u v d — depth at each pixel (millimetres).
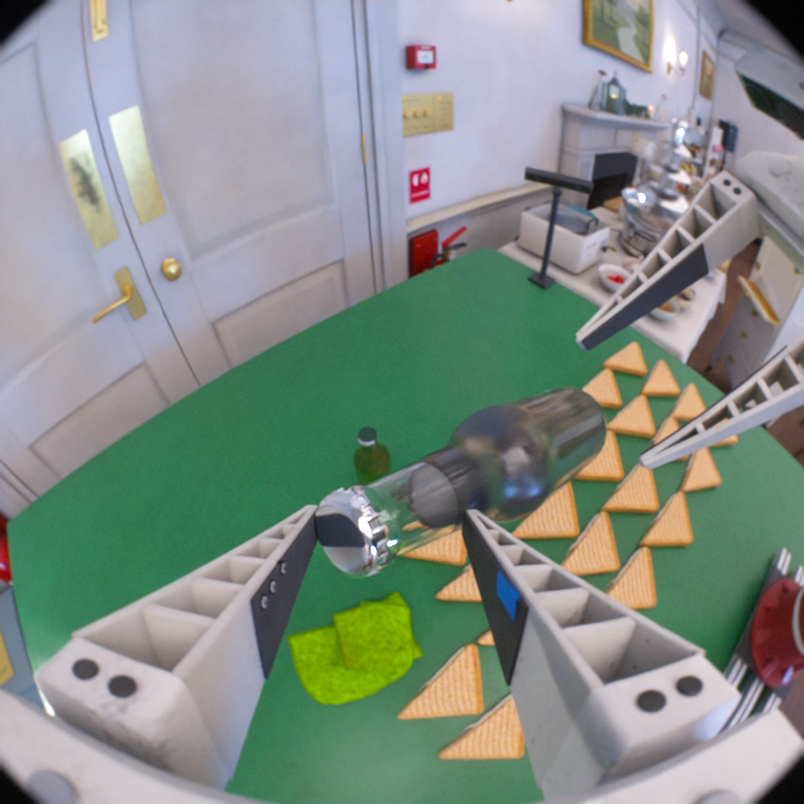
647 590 475
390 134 1010
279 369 843
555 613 68
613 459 634
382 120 967
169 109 606
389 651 435
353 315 954
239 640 58
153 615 52
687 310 1126
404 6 718
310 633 489
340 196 1082
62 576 515
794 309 1059
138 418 1043
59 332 728
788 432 1587
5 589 834
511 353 845
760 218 103
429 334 894
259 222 974
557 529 561
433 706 405
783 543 477
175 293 919
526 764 345
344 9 650
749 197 97
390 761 366
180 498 640
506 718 384
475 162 1325
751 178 95
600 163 1852
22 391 702
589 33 1089
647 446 667
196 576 69
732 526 531
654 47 1469
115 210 673
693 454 631
